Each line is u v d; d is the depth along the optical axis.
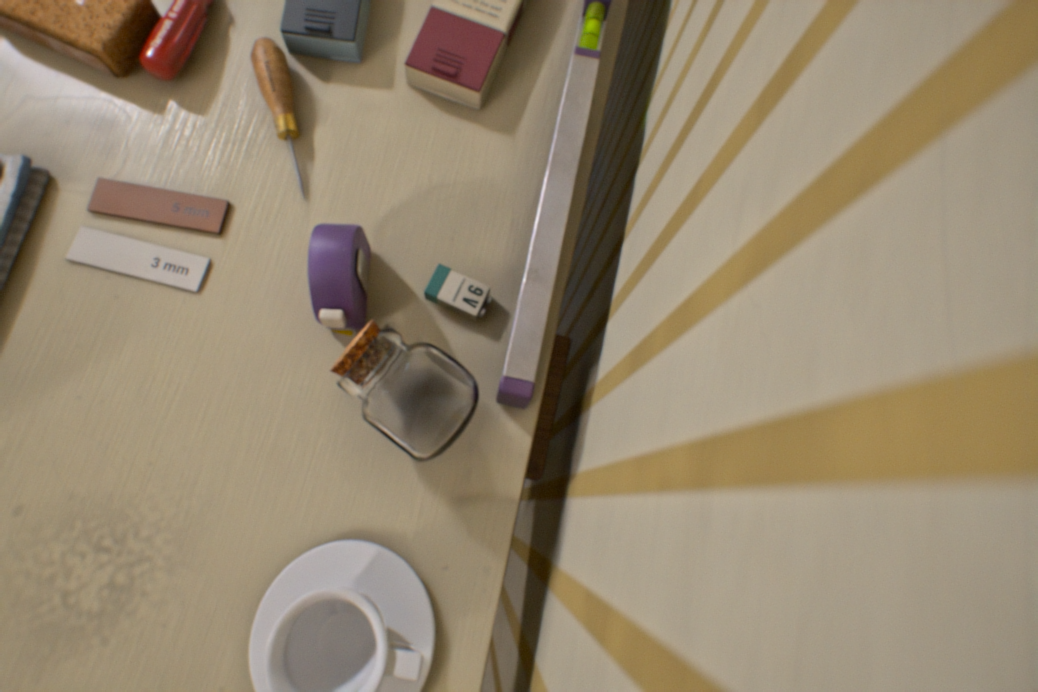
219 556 0.438
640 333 0.343
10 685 0.418
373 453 0.457
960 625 0.092
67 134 0.518
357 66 0.541
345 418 0.463
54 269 0.488
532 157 0.522
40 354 0.472
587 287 0.670
